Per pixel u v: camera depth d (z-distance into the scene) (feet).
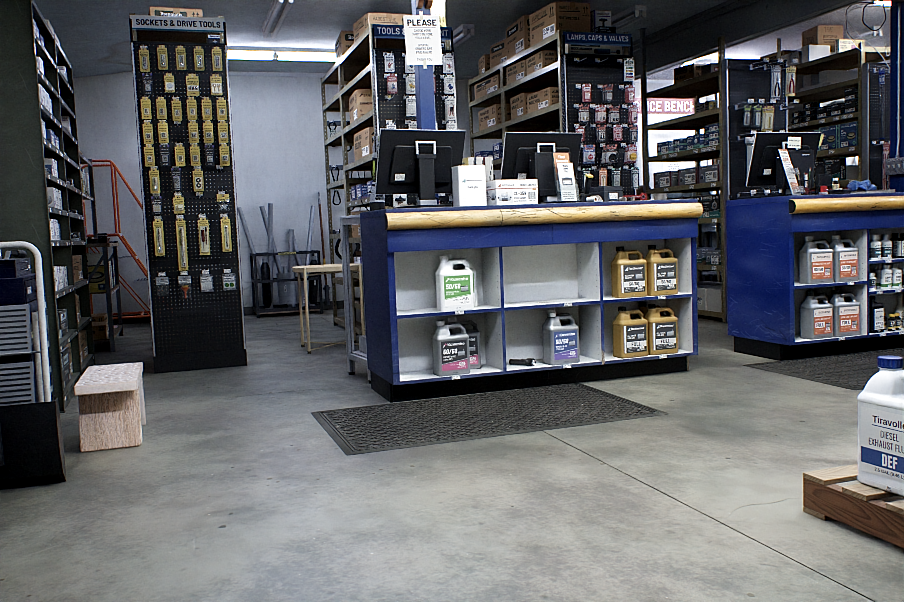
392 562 7.423
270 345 22.679
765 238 17.090
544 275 15.787
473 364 14.998
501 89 25.276
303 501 9.232
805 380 14.820
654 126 26.315
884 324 17.821
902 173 19.809
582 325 15.942
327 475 10.192
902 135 19.946
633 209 15.072
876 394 7.627
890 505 7.229
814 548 7.343
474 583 6.911
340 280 25.545
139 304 28.569
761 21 22.858
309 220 31.728
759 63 23.092
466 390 14.811
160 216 18.410
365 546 7.829
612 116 21.450
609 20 22.645
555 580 6.904
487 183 14.790
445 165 14.830
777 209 16.695
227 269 18.939
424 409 13.626
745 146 23.130
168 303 18.603
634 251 15.580
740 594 6.506
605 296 15.981
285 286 30.989
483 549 7.636
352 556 7.599
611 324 16.311
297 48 27.572
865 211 16.903
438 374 14.385
